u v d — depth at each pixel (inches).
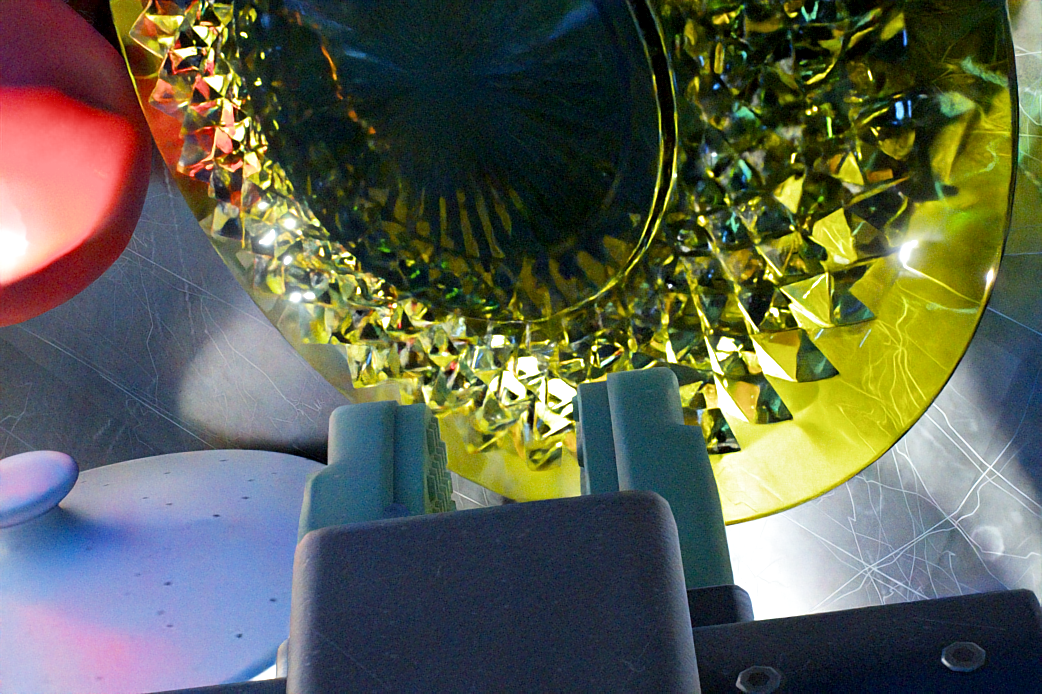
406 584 8.22
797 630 9.14
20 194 17.83
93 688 17.02
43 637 17.51
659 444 10.59
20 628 17.64
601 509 8.42
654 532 8.30
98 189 18.13
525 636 7.94
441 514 8.52
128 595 17.75
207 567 18.00
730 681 8.96
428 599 8.14
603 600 8.04
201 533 18.42
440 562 8.29
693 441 10.60
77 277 18.45
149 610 17.60
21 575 18.05
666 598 8.03
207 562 18.05
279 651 9.75
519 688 7.74
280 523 18.57
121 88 18.43
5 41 17.98
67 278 18.38
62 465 18.28
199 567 18.00
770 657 9.03
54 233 18.01
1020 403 15.99
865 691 8.83
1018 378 15.91
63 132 17.92
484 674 7.81
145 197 18.88
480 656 7.89
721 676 8.98
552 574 8.17
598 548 8.25
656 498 8.47
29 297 18.35
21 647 17.48
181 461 20.22
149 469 20.07
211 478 19.50
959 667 8.86
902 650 8.98
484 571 8.23
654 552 8.22
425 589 8.19
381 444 10.83
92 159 18.07
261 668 17.05
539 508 8.47
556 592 8.10
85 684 17.06
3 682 17.24
